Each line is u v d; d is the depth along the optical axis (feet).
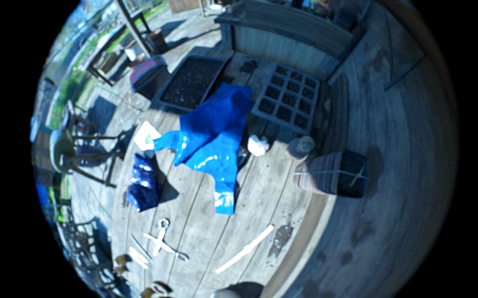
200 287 0.810
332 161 0.588
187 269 0.887
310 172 0.783
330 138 1.176
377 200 0.455
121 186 1.098
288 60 1.936
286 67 1.325
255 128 1.299
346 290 0.219
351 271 0.311
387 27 0.209
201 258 0.947
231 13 1.466
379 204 0.426
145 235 0.964
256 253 0.980
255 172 1.194
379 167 0.536
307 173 0.829
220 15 1.449
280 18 1.165
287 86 1.275
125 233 0.928
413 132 0.296
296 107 1.182
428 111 0.171
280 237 1.017
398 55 0.350
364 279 0.186
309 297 0.384
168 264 0.882
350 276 0.286
